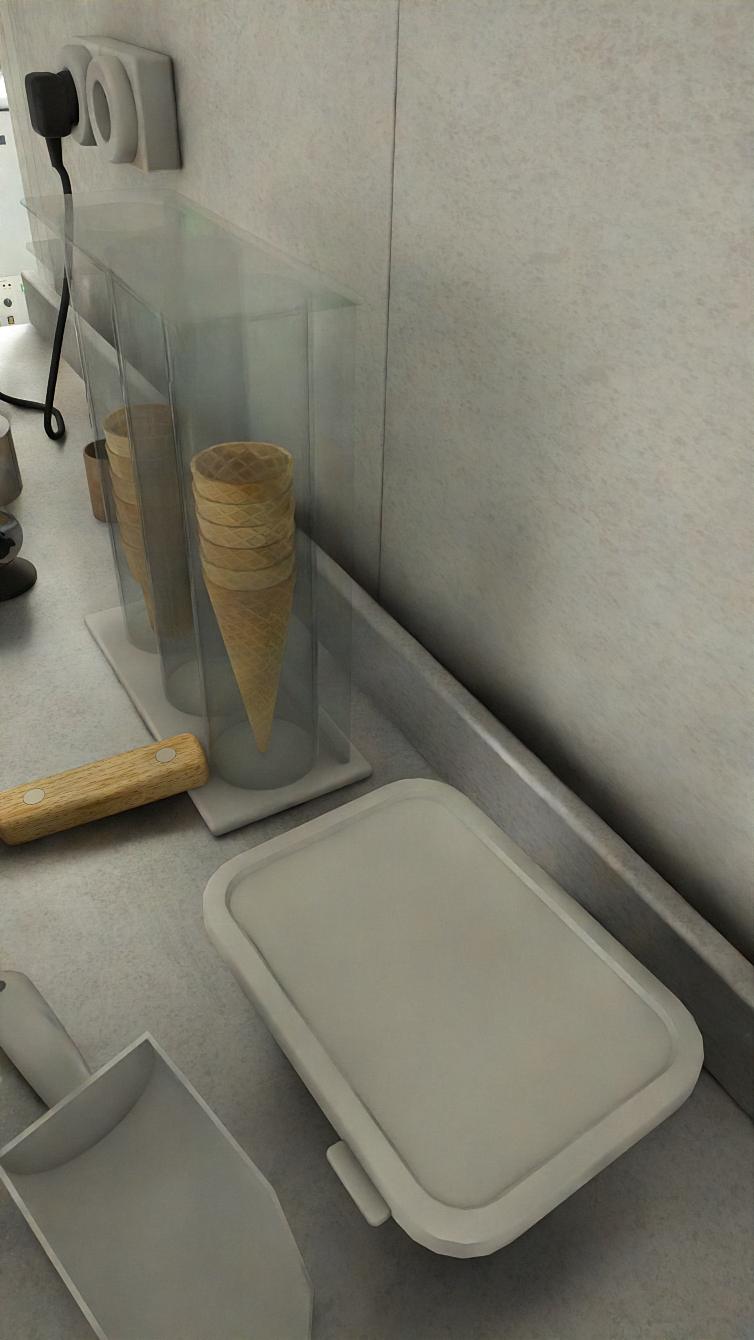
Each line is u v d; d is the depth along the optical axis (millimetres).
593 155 374
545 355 432
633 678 446
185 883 501
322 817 440
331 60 509
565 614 476
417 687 559
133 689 611
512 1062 351
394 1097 339
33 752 574
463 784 545
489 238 442
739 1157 397
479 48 410
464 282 467
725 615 386
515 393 459
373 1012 365
